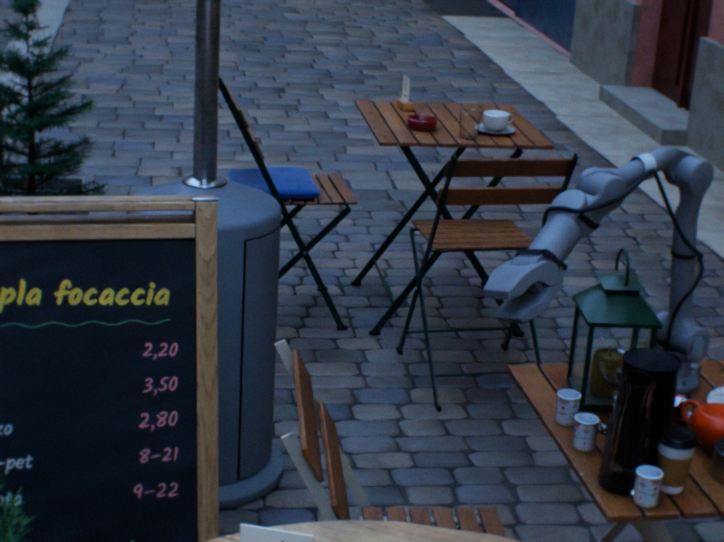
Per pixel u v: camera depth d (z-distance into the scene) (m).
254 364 3.438
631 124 7.920
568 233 2.309
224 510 3.489
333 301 4.932
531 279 2.237
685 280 2.569
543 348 4.645
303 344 4.546
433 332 4.463
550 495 3.663
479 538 1.458
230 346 3.368
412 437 3.941
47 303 2.660
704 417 2.361
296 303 4.896
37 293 2.653
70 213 4.546
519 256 2.302
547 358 4.556
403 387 4.279
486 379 4.360
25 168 4.099
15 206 2.613
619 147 7.376
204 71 3.269
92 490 2.731
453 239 4.225
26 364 2.667
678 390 2.629
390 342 4.601
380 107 4.810
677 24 8.043
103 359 2.699
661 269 5.509
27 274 2.643
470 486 3.683
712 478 2.306
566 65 9.532
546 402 2.557
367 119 4.626
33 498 2.706
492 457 3.851
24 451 2.689
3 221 2.661
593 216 2.353
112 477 2.736
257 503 3.534
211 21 3.227
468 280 5.250
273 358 3.534
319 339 4.597
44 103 4.141
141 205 2.667
